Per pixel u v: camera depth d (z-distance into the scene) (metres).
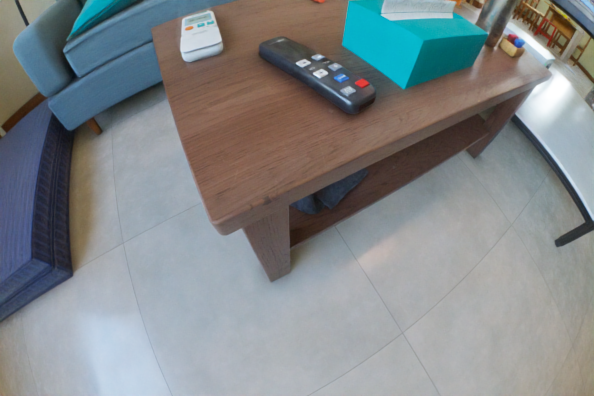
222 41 0.312
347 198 0.547
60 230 0.583
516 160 0.818
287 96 0.247
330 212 0.530
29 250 0.411
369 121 0.232
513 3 0.269
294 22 0.344
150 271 0.594
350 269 0.613
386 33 0.234
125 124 0.853
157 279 0.585
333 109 0.239
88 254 0.602
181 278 0.590
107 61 0.598
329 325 0.550
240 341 0.527
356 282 0.598
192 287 0.581
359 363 0.507
